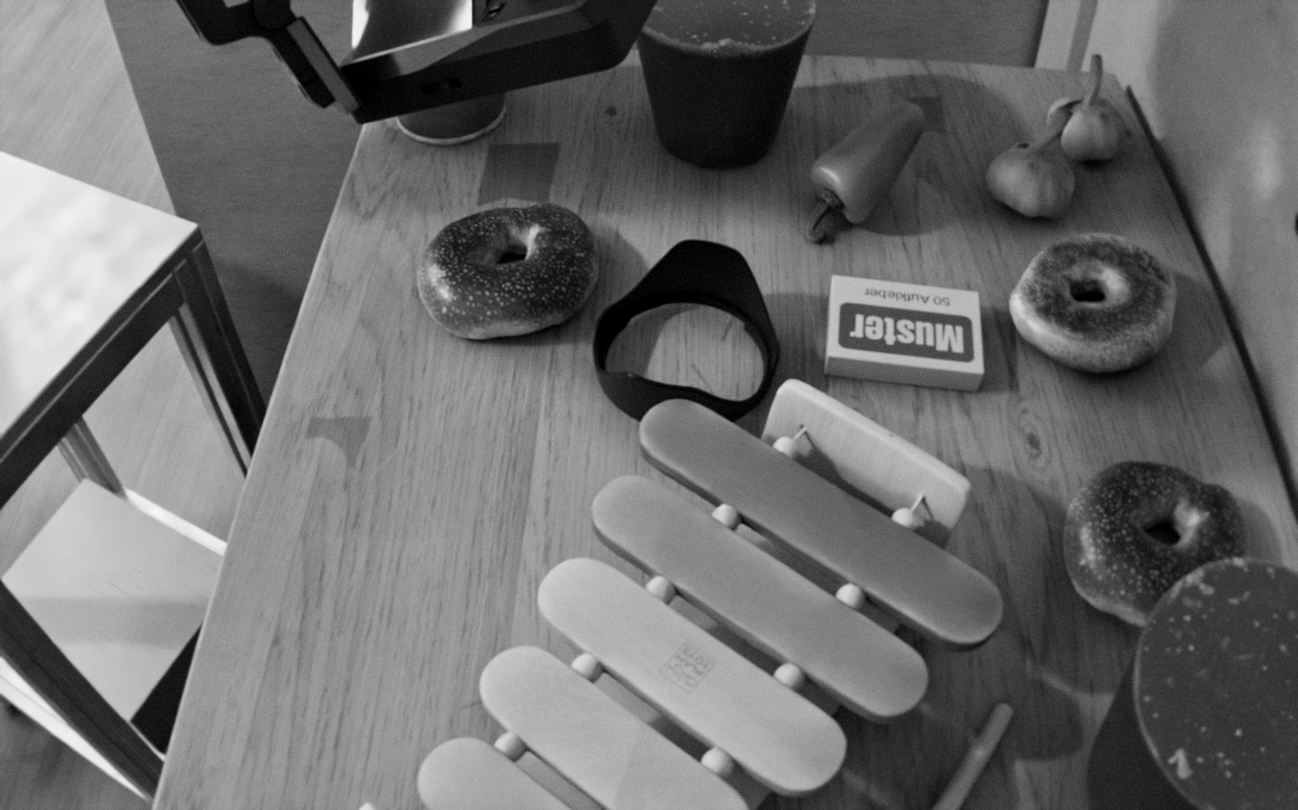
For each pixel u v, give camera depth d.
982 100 0.727
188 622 1.152
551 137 0.725
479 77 0.366
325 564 0.507
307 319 0.623
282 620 0.486
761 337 0.579
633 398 0.535
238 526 0.525
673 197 0.675
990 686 0.431
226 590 0.499
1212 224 0.612
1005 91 0.734
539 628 0.476
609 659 0.402
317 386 0.587
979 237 0.631
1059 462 0.511
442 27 0.368
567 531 0.512
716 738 0.375
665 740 0.376
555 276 0.594
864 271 0.618
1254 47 0.545
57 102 2.378
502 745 0.379
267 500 0.536
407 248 0.659
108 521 1.255
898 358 0.549
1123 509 0.454
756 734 0.375
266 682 0.463
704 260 0.588
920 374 0.548
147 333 0.837
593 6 0.340
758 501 0.446
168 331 1.828
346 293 0.636
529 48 0.351
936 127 0.708
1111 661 0.429
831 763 0.363
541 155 0.713
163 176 1.136
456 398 0.575
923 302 0.575
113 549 1.225
